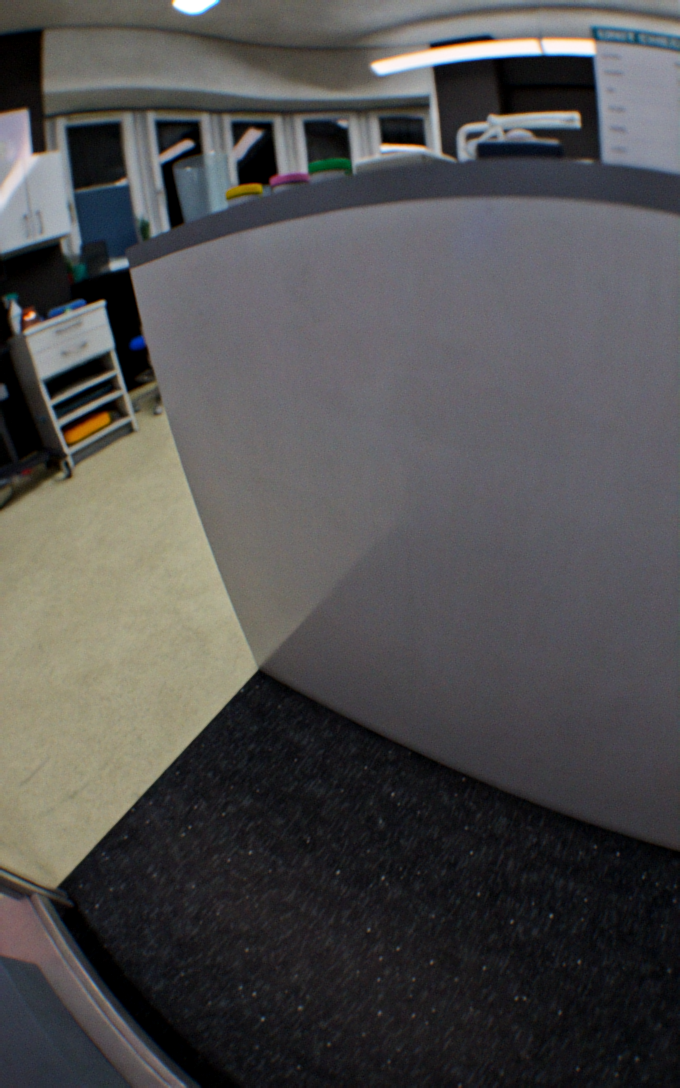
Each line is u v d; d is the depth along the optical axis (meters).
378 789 0.746
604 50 0.140
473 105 2.559
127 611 1.183
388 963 0.491
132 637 1.099
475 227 0.261
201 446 0.605
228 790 0.757
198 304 0.447
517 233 0.249
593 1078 0.253
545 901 0.538
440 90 2.571
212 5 1.252
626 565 0.352
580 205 0.213
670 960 0.386
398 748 0.811
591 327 0.262
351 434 0.444
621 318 0.246
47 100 1.246
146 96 1.807
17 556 1.491
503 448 0.361
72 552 1.464
